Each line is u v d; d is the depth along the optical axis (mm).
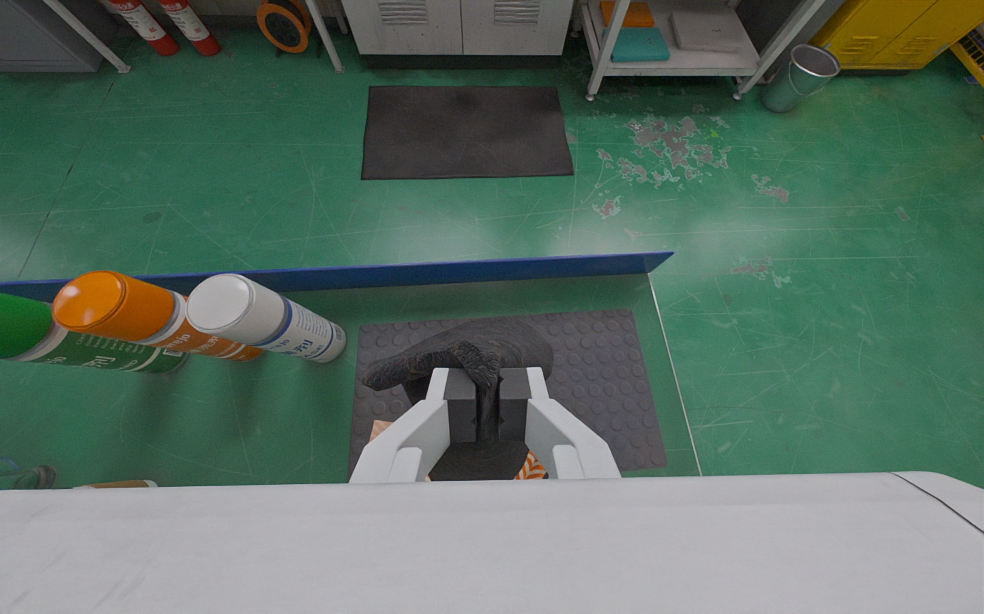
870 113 1967
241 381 467
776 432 1271
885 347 1426
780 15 1862
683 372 1336
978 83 2124
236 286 299
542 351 240
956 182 1803
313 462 436
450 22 1638
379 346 493
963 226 1694
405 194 1571
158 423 442
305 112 1720
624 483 57
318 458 438
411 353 112
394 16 1591
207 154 1590
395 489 55
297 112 1717
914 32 1827
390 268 463
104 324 285
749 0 1975
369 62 1830
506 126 1756
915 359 1413
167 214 1461
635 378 498
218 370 471
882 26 1781
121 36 1845
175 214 1463
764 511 51
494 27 1675
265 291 321
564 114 1821
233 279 301
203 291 296
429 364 105
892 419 1315
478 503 52
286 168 1586
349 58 1885
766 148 1815
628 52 1694
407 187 1586
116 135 1600
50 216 1426
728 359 1366
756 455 1237
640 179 1685
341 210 1519
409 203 1554
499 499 53
